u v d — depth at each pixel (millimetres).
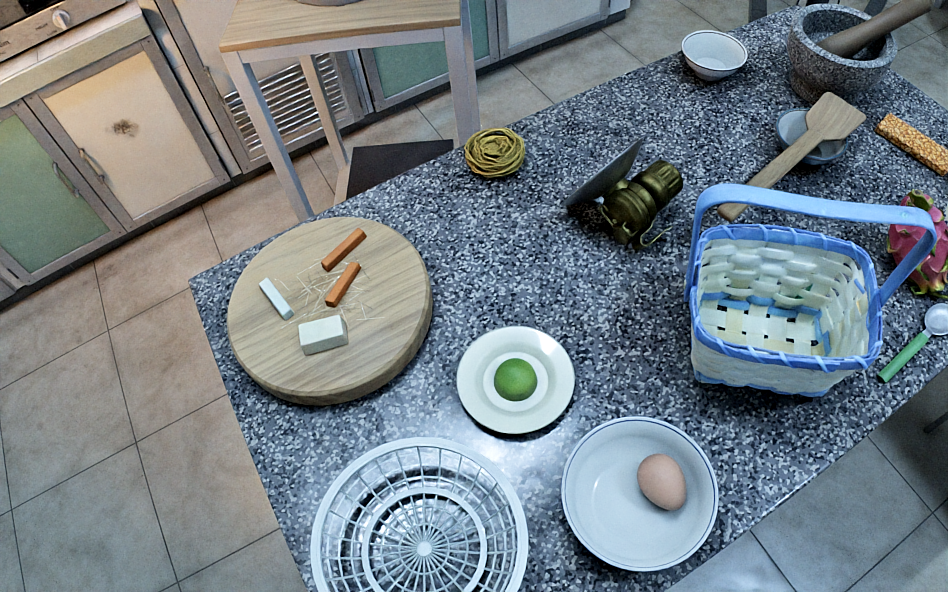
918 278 667
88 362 1682
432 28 1018
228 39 1030
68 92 1436
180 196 1861
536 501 597
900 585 1214
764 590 1246
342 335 654
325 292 705
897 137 801
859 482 1345
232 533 1401
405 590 551
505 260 751
